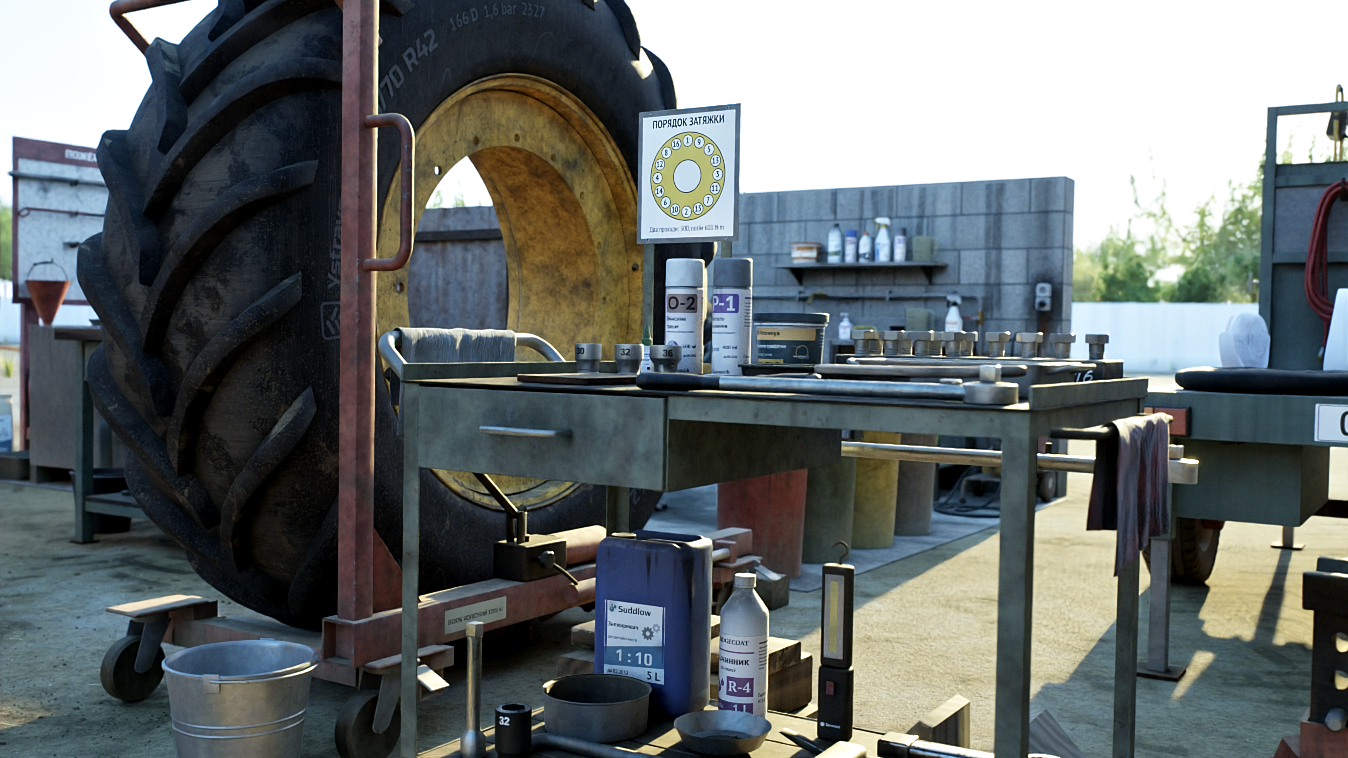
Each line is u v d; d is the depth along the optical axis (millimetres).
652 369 2199
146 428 2769
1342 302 3576
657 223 2262
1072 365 1579
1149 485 1613
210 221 2513
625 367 2090
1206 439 3242
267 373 2570
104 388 2795
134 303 2700
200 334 2596
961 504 6758
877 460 5251
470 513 3070
